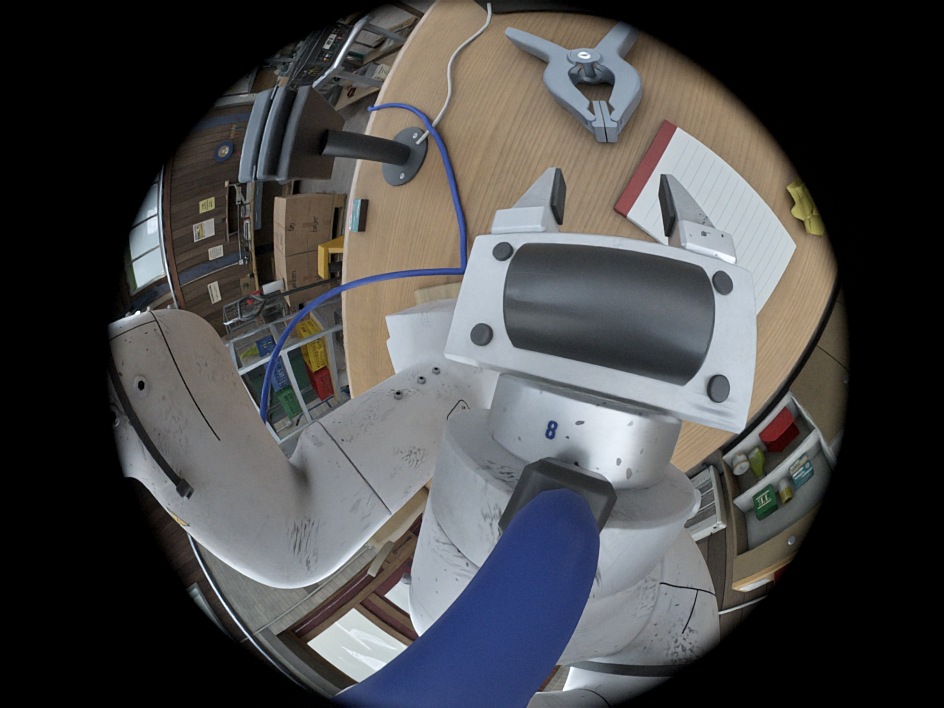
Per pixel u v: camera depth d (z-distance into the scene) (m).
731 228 0.066
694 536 0.543
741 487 0.490
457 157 0.166
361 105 0.953
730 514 0.459
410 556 1.827
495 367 0.056
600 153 0.105
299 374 3.006
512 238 0.057
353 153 0.136
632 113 0.065
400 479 0.109
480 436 0.052
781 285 0.050
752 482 0.426
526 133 0.124
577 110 0.077
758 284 0.066
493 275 0.059
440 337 0.162
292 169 0.085
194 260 1.229
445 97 0.127
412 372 0.157
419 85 0.124
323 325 1.536
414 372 0.157
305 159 0.095
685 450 0.156
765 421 0.437
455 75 0.103
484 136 0.142
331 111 0.081
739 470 0.520
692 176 0.068
